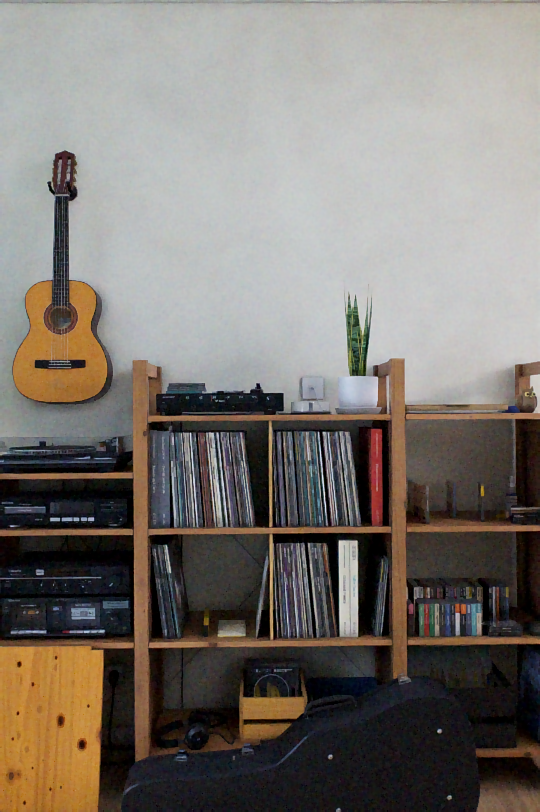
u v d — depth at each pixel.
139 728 2.459
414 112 2.908
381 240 2.905
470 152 2.910
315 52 2.904
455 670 2.698
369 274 2.904
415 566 2.902
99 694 2.414
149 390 2.820
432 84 2.909
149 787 2.185
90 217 2.891
